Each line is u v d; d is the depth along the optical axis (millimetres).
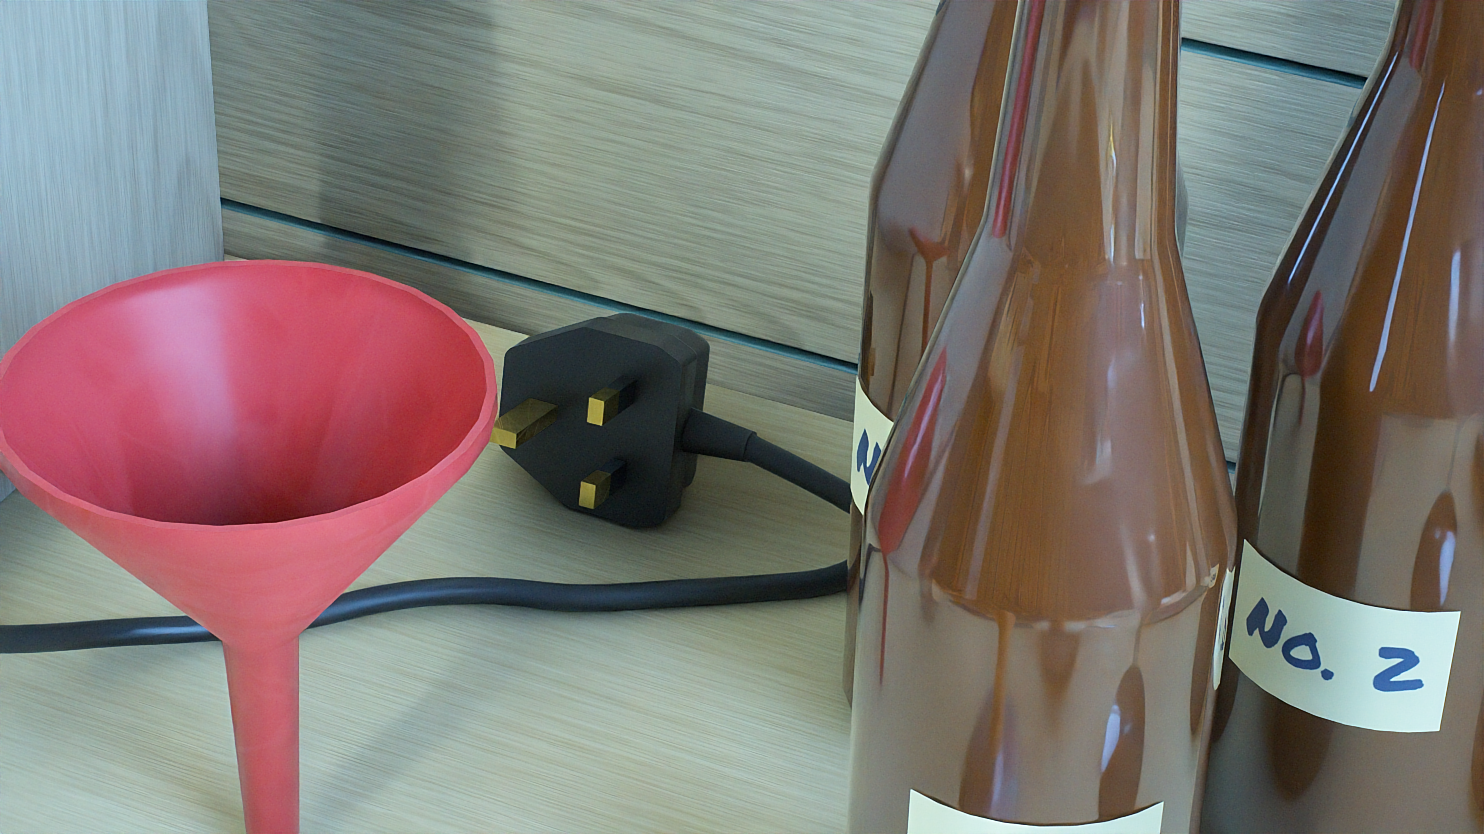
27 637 744
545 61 919
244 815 711
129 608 791
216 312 694
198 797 733
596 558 814
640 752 751
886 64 872
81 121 815
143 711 758
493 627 789
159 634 772
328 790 736
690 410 816
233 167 987
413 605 789
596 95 917
